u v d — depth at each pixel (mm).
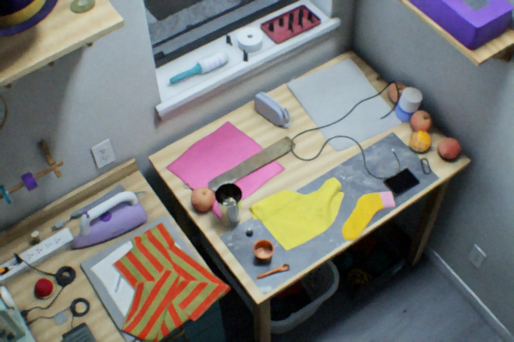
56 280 2090
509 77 1946
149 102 2167
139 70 2034
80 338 1922
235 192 2092
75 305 2031
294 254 2087
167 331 1989
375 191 2223
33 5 1371
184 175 2270
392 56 2448
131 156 2304
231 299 2862
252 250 2097
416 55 2315
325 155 2315
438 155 2310
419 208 2832
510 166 2152
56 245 2131
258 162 2283
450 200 2586
